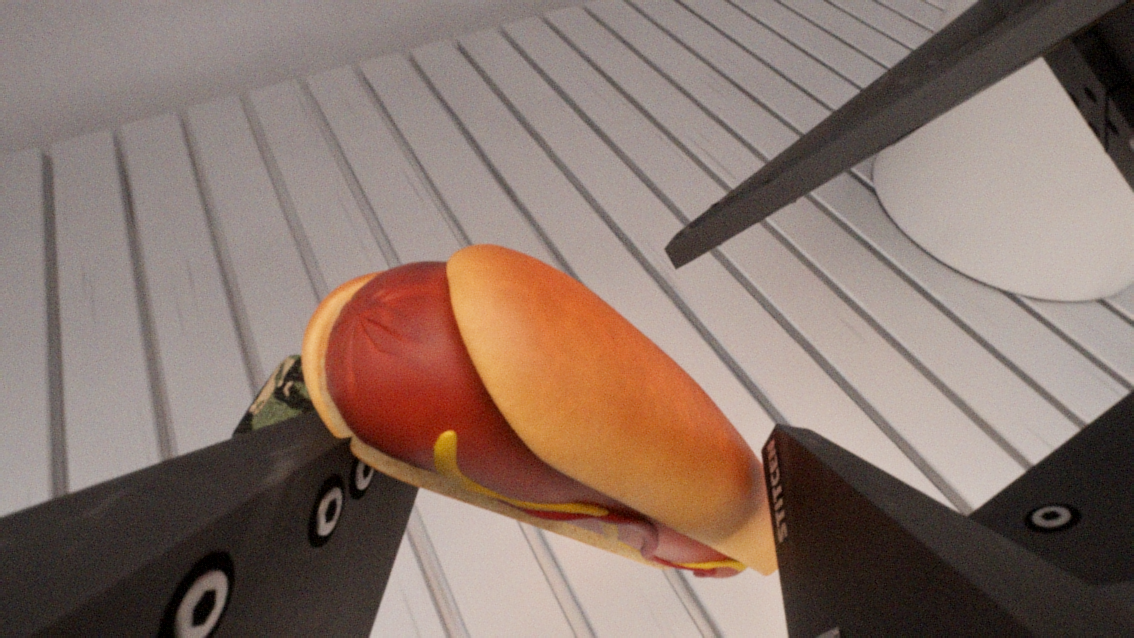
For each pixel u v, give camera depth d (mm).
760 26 640
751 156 499
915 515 65
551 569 303
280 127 509
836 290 417
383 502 84
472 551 296
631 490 72
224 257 430
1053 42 69
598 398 60
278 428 70
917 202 422
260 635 54
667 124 525
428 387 56
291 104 530
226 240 425
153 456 323
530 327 56
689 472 79
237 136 500
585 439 61
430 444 59
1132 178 120
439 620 277
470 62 603
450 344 57
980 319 396
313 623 65
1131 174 119
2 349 364
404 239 430
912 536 59
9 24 528
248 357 378
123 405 342
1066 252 366
